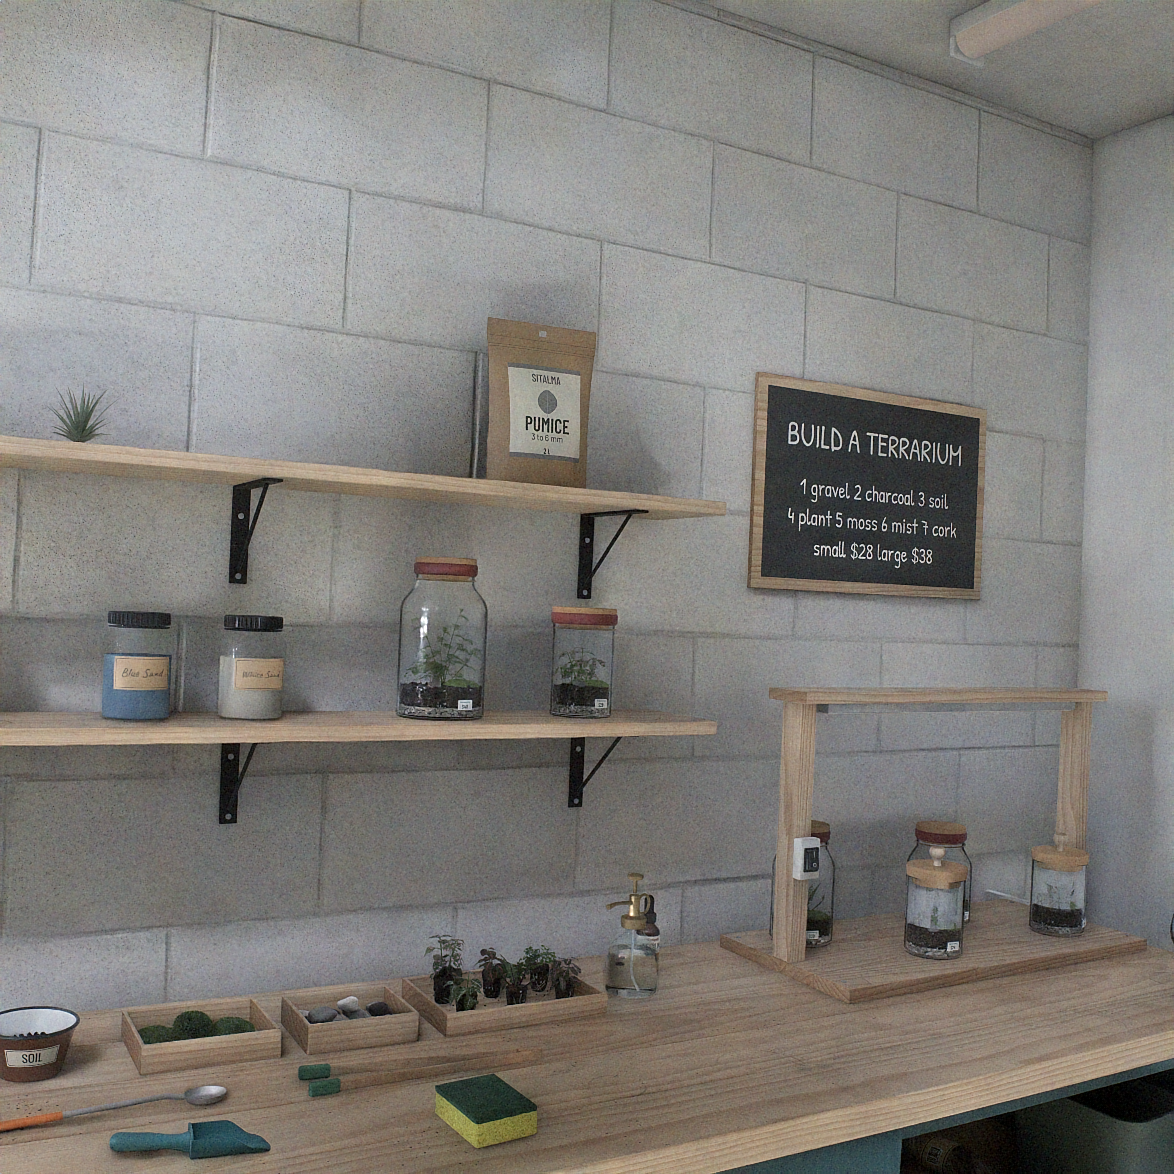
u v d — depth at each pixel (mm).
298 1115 1268
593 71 1904
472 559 1673
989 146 2333
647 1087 1388
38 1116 1196
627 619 1947
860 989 1722
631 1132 1265
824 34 2089
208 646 1628
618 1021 1607
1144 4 1913
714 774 2034
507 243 1835
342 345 1713
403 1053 1459
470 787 1818
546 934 1884
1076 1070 1541
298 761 1690
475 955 1825
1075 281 2457
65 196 1531
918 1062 1495
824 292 2135
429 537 1781
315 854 1704
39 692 1526
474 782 1821
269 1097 1310
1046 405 2417
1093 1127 1867
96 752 1560
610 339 1925
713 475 2024
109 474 1546
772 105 2075
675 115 1979
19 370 1509
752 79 2054
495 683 1836
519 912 1860
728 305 2035
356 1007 1534
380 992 1597
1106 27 1999
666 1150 1234
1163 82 2192
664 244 1972
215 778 1635
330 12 1696
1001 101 2322
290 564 1681
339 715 1652
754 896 2078
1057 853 2045
